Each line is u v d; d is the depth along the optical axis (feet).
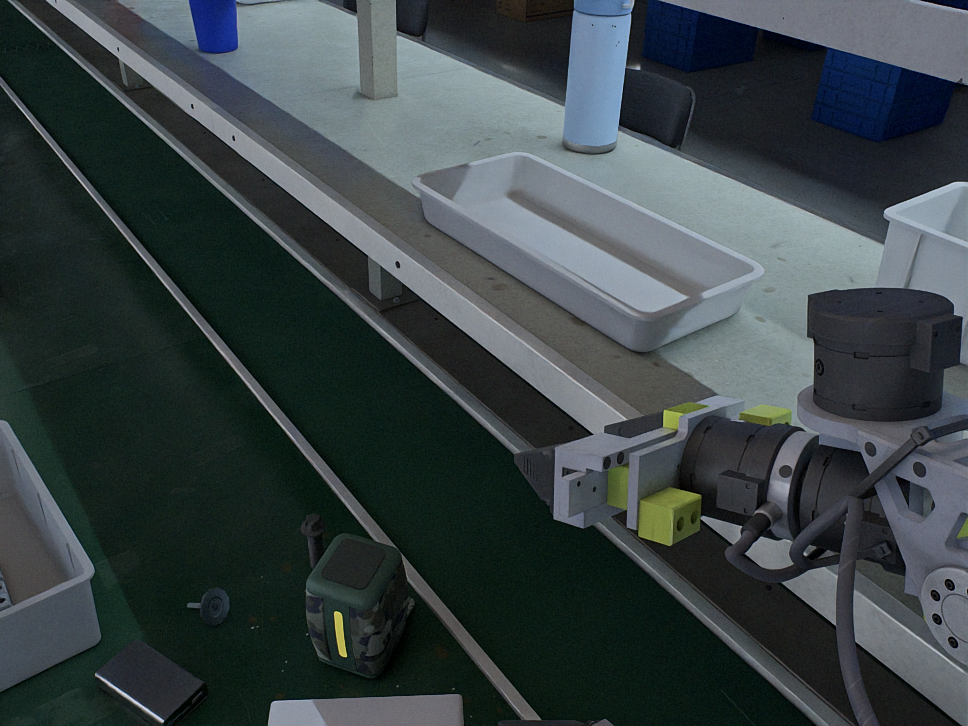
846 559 1.190
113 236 5.332
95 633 2.846
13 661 2.688
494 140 3.703
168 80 4.289
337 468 3.641
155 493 3.483
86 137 6.697
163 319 4.563
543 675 2.838
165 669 2.728
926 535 1.206
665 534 1.484
